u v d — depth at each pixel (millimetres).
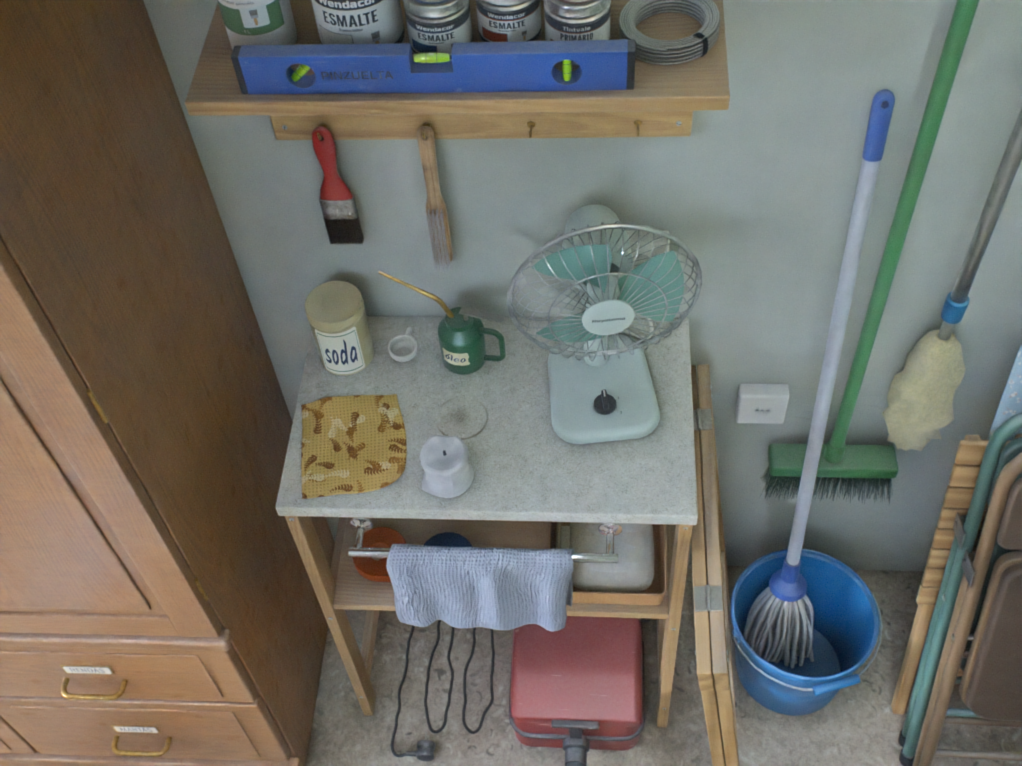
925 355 1862
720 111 1600
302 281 1931
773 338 1970
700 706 2406
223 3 1344
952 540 1991
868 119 1596
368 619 2435
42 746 2284
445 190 1748
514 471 1777
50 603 1782
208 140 1701
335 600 2055
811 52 1517
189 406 1688
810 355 1999
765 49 1517
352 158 1709
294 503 1770
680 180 1703
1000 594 1868
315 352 1945
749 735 2364
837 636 2426
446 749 2387
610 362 1848
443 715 2430
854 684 2189
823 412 1942
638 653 2256
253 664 2017
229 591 1881
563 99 1322
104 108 1398
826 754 2333
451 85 1332
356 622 2570
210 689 2002
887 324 1924
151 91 1540
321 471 1800
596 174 1704
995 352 1963
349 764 2383
